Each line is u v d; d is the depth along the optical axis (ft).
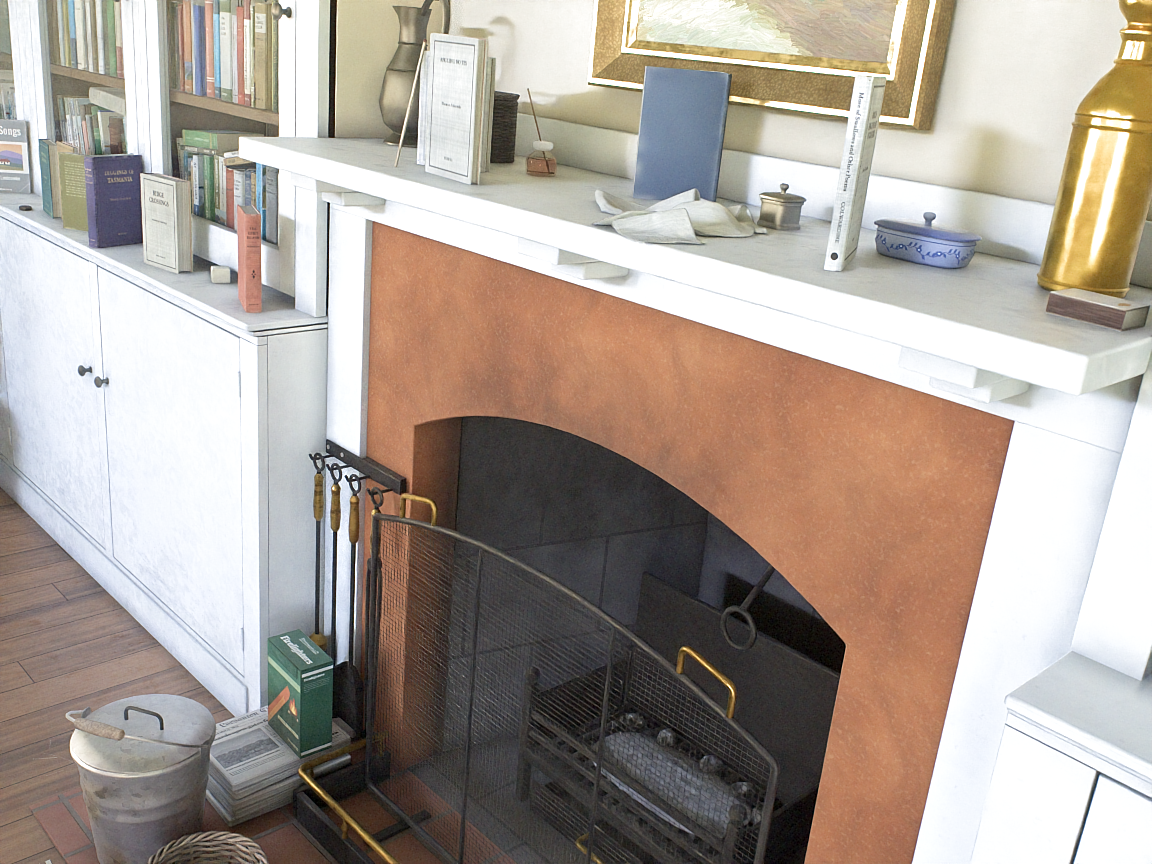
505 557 5.664
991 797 3.612
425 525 6.144
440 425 6.731
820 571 4.611
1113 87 3.678
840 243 3.898
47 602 9.073
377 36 6.628
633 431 5.265
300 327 6.889
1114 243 3.772
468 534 7.149
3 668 8.146
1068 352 3.093
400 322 6.507
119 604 9.145
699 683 7.130
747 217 4.789
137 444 8.360
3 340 10.277
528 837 6.919
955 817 4.286
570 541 7.542
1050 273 3.909
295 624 7.563
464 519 7.097
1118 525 3.561
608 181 5.828
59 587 9.317
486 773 7.476
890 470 4.287
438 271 6.157
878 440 4.303
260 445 6.949
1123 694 3.503
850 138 3.787
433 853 6.711
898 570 4.337
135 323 8.001
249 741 7.026
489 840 6.862
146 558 8.620
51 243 8.956
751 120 5.432
